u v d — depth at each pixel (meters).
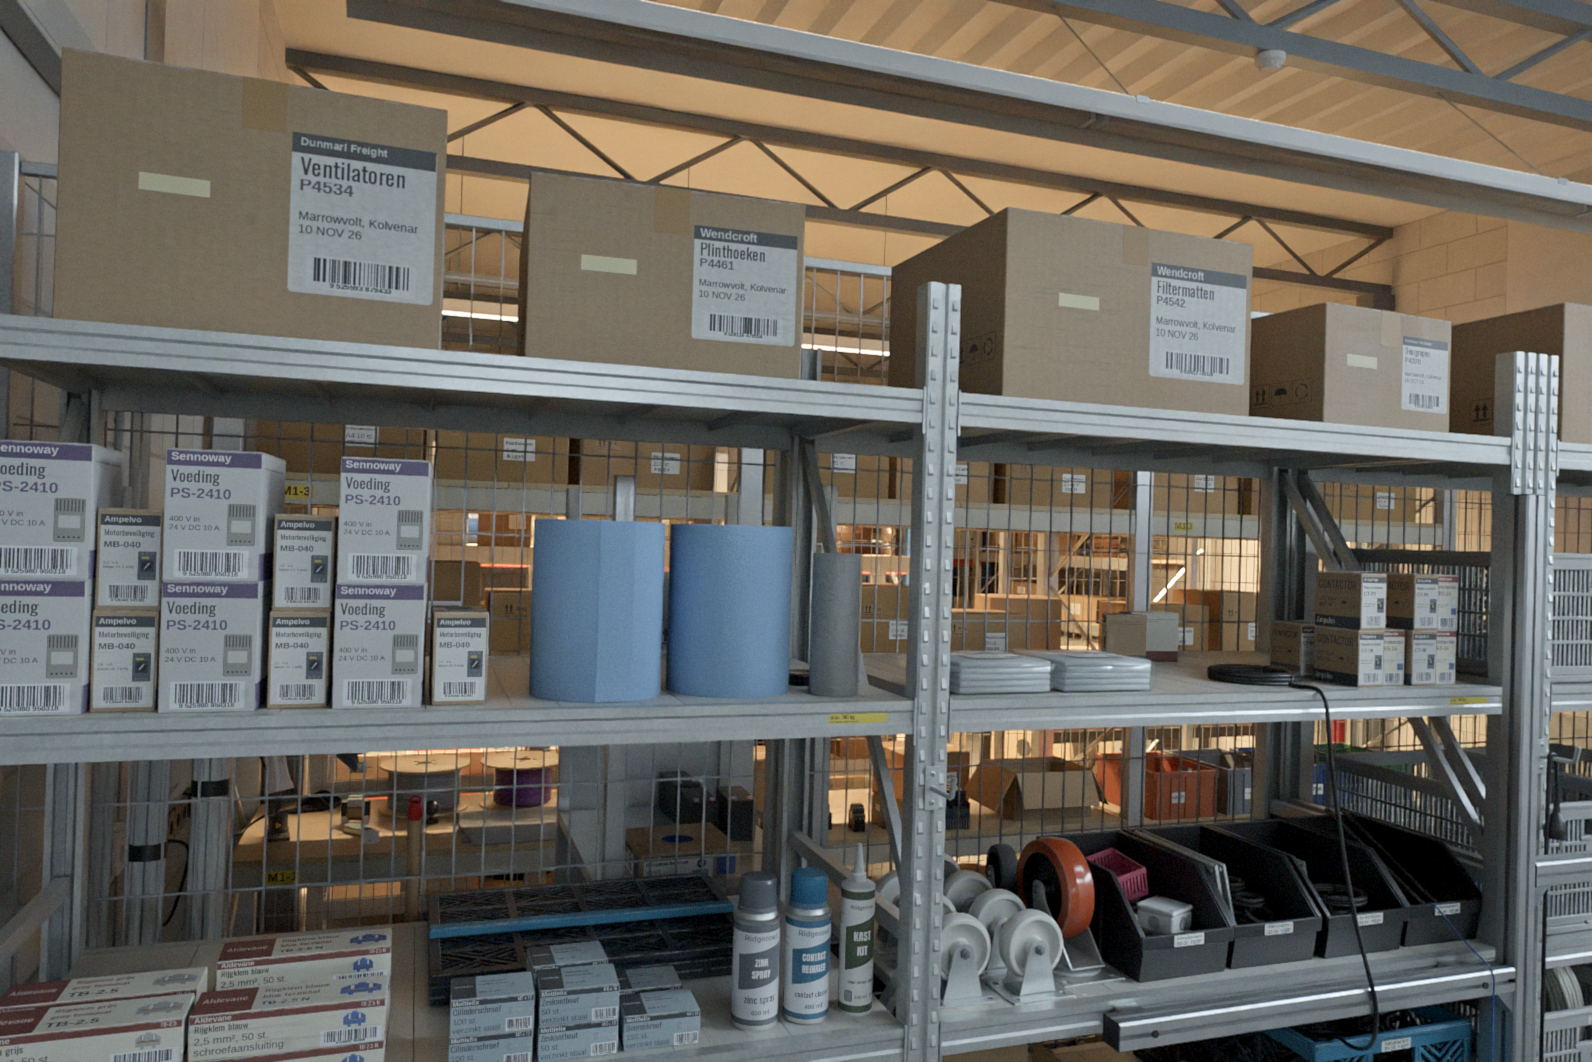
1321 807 2.357
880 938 1.825
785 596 1.537
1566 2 4.176
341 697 1.296
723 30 2.617
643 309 1.410
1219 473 2.382
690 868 2.208
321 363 1.258
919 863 1.508
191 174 1.233
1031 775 4.445
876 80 2.758
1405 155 3.338
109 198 1.204
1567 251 6.071
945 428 1.520
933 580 1.521
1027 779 4.430
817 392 1.460
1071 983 1.668
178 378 1.612
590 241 1.391
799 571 2.075
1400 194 3.494
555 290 1.378
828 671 1.527
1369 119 5.410
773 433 2.040
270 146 1.262
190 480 1.243
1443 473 2.458
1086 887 1.718
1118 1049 1.536
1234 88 5.154
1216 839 2.026
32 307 1.888
